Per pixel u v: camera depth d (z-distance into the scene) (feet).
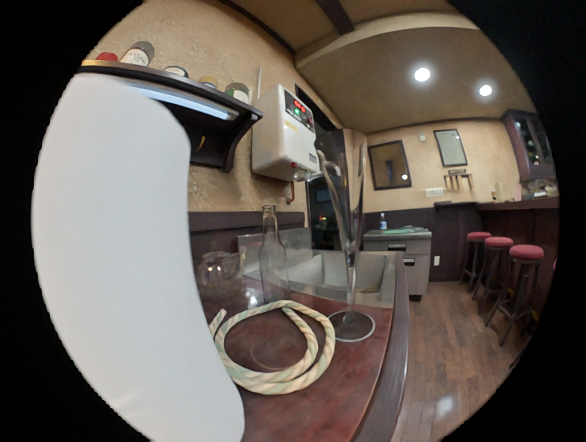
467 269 3.304
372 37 1.534
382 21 1.153
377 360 0.318
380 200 6.288
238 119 1.111
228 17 1.005
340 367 0.329
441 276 4.397
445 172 4.279
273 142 1.442
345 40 1.897
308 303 0.809
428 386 0.873
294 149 1.530
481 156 2.929
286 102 1.458
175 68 0.554
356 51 2.082
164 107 0.674
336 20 1.452
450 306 2.737
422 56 1.514
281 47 2.403
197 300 0.213
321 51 2.332
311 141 1.874
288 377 0.290
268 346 0.463
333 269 2.067
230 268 1.287
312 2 1.063
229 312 0.708
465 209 3.766
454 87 1.929
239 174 1.575
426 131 4.547
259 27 1.704
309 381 0.269
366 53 2.079
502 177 2.248
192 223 1.081
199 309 0.209
